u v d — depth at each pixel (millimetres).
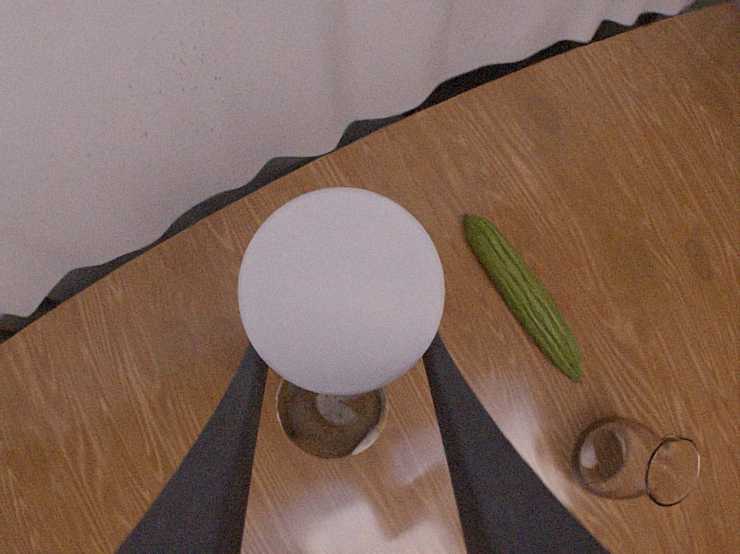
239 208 509
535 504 93
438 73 505
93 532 442
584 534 83
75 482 453
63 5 210
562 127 523
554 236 498
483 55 518
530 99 531
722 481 436
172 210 489
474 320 482
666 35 556
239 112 406
